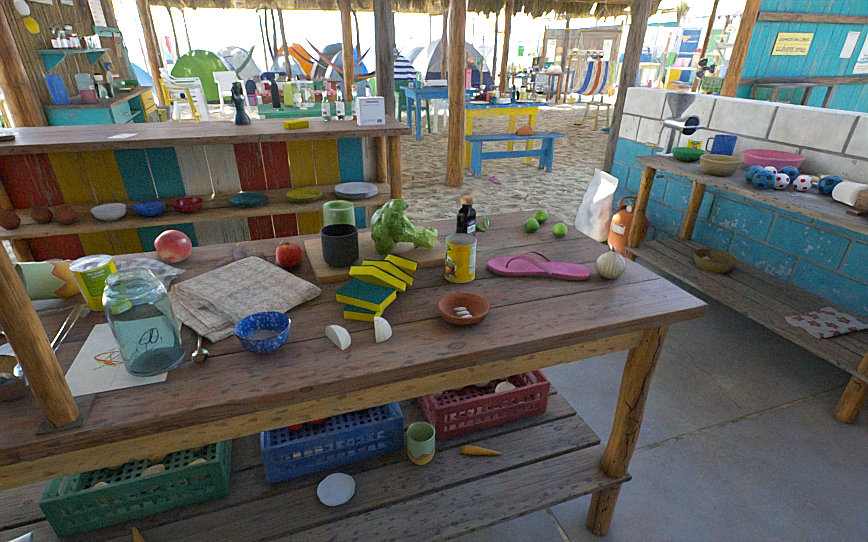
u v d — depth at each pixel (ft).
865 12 19.146
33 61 12.243
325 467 4.383
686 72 58.221
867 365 5.895
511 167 19.238
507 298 3.499
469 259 3.638
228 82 32.784
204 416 2.453
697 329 8.323
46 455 2.259
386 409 5.084
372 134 7.984
